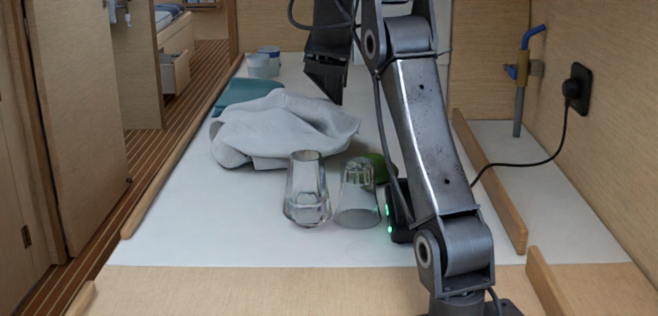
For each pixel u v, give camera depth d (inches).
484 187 44.28
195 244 37.72
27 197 94.34
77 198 104.49
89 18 109.29
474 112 58.84
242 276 34.38
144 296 32.53
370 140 54.23
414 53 29.51
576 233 38.22
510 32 55.91
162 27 205.32
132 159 146.32
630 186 35.81
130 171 139.54
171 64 184.48
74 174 103.37
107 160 118.86
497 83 57.73
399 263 35.46
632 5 35.01
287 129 48.57
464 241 26.99
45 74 92.43
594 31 40.89
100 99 115.22
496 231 38.73
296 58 84.14
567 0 45.84
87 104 109.02
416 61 29.62
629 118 35.89
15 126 90.68
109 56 119.67
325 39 39.85
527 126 57.00
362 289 33.08
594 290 32.33
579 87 42.54
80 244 105.37
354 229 39.32
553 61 49.47
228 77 73.11
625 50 36.21
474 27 55.81
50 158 97.04
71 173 102.15
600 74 40.10
